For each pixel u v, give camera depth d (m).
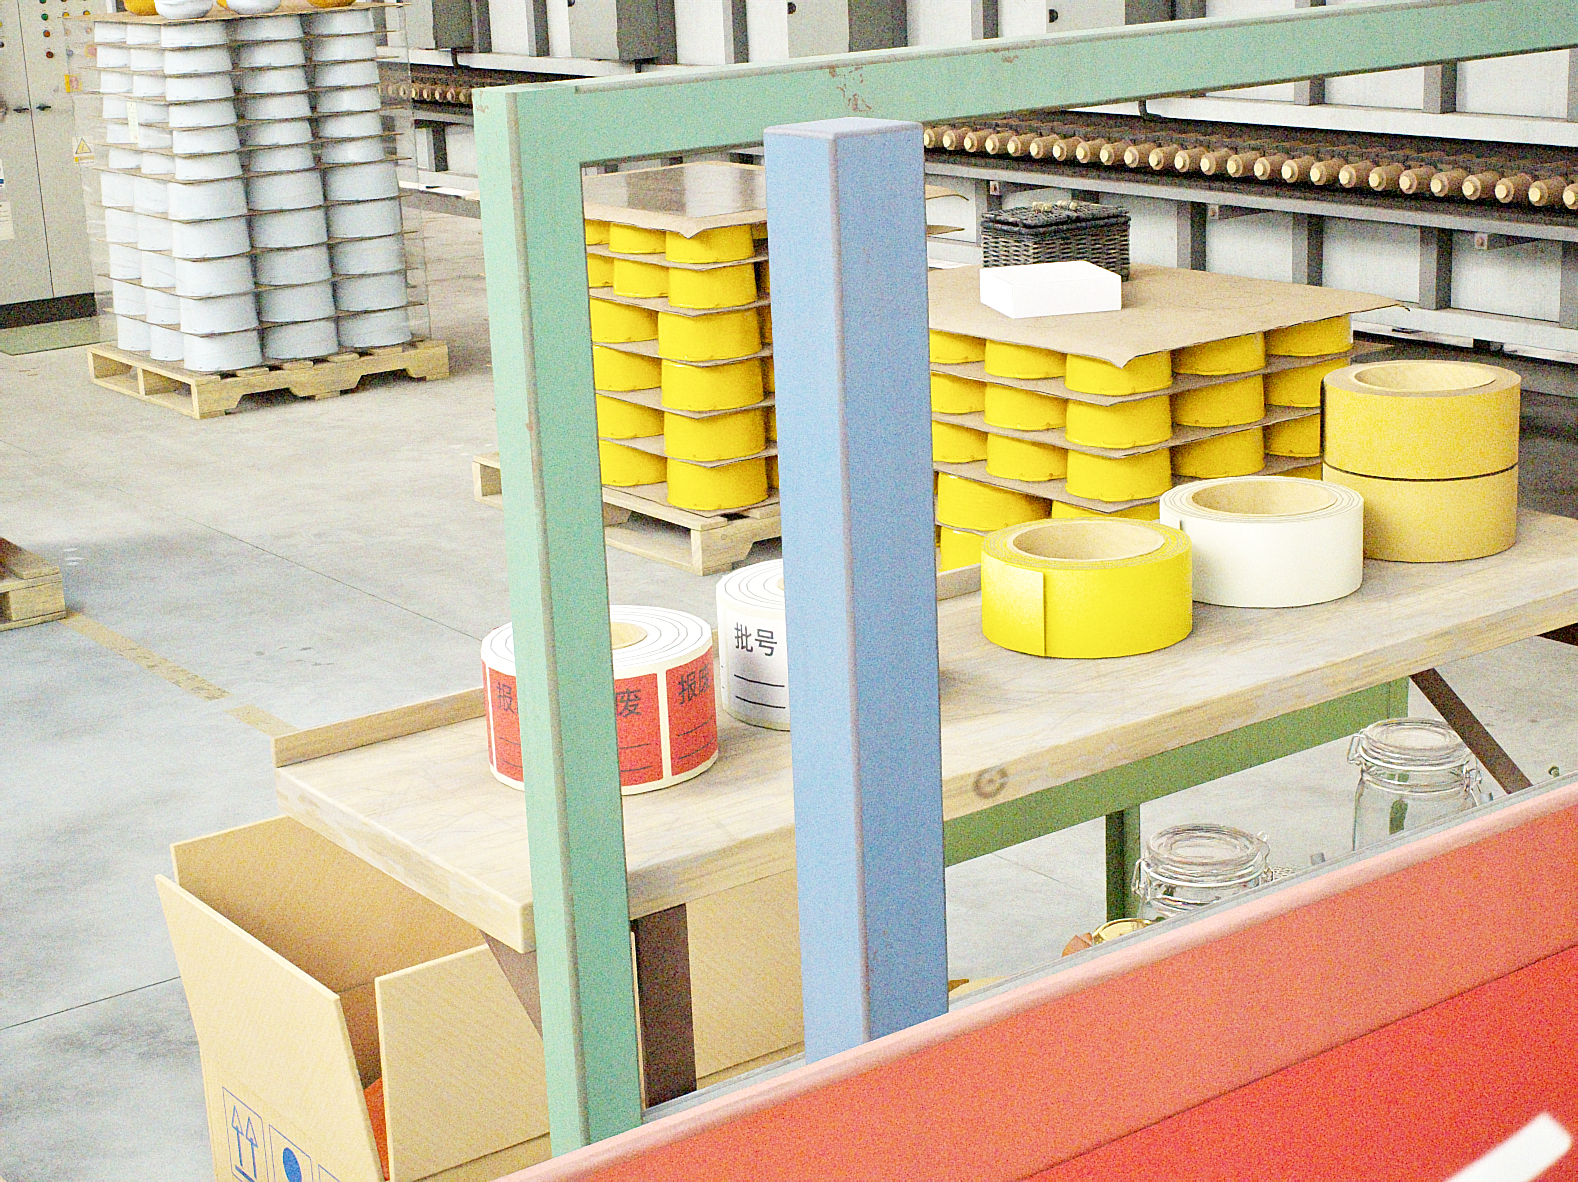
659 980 1.088
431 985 1.541
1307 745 3.043
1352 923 0.224
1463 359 7.345
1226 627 1.362
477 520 7.529
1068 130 7.620
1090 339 5.655
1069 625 1.315
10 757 5.644
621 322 7.114
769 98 0.997
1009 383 5.823
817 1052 0.847
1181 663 1.306
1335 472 1.488
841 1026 0.832
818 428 0.779
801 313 0.774
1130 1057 0.210
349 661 6.227
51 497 8.055
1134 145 7.422
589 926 1.023
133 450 8.677
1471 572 1.443
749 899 1.673
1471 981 0.235
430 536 7.371
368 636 6.425
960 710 1.250
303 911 1.811
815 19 8.619
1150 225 7.884
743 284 6.813
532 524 0.978
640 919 1.076
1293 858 4.766
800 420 0.785
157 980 4.458
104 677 6.188
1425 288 6.992
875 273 0.765
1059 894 4.650
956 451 6.143
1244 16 1.157
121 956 4.565
